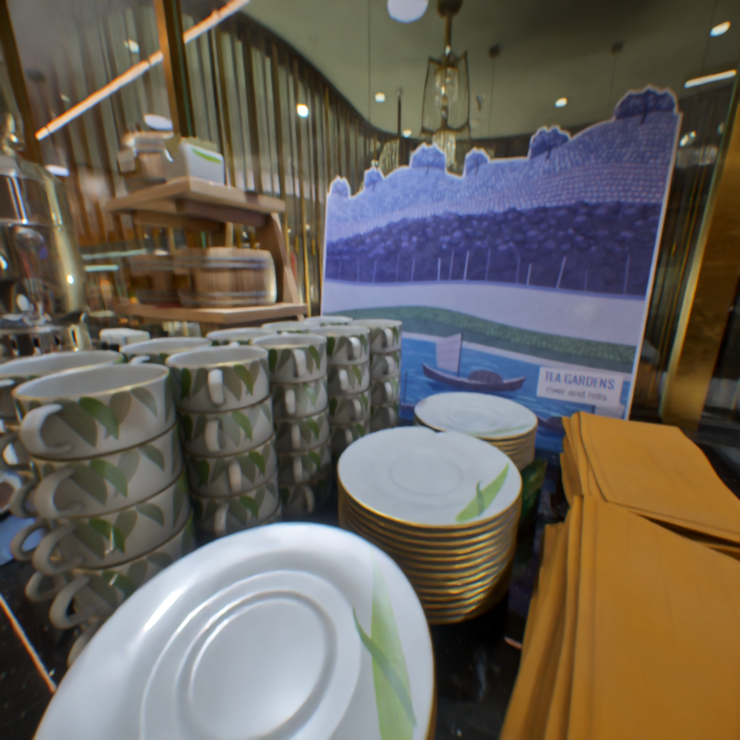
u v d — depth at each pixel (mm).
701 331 487
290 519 417
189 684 162
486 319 616
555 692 157
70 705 147
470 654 265
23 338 737
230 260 614
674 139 465
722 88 2270
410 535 262
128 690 156
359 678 162
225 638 183
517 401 599
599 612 195
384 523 264
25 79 1833
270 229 759
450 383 661
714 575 221
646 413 573
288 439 379
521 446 448
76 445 208
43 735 136
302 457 387
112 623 181
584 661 168
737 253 451
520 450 439
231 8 1587
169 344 404
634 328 505
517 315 588
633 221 495
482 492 299
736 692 160
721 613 197
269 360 355
